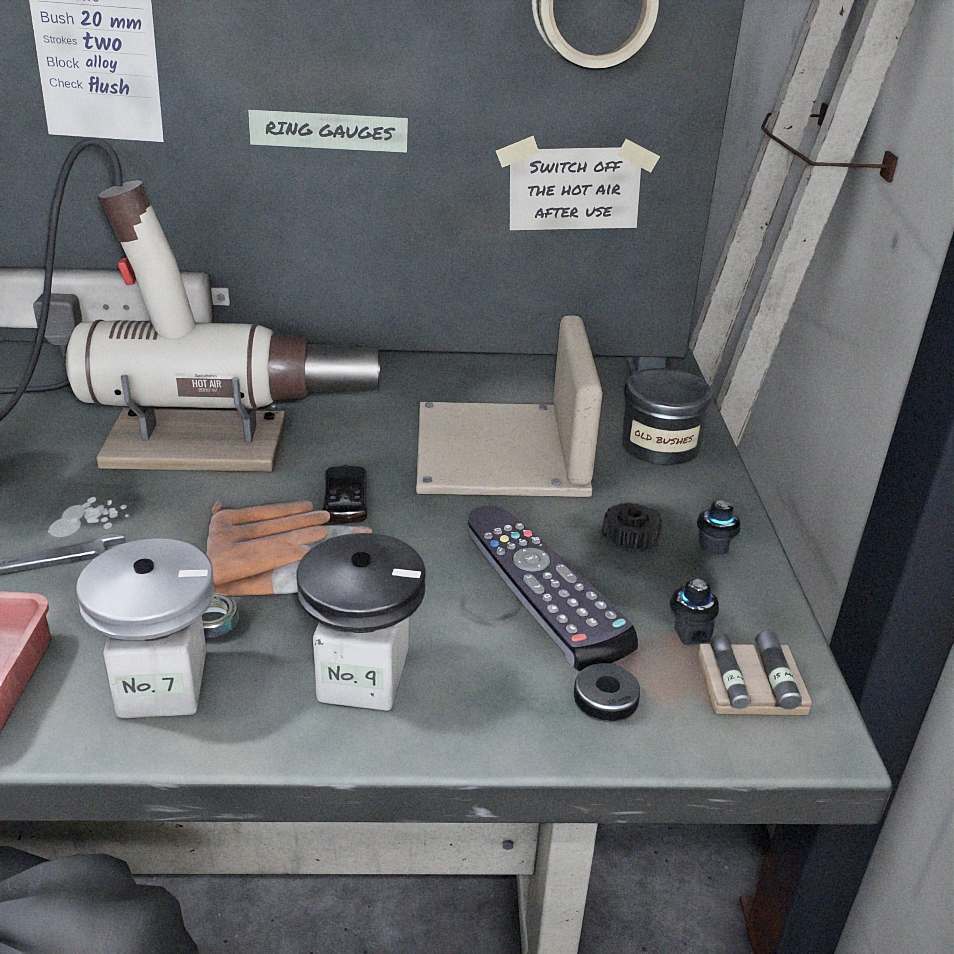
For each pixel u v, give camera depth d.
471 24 0.874
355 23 0.871
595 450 0.860
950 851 1.012
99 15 0.861
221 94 0.899
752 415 1.664
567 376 0.886
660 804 0.630
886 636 1.003
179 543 0.653
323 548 0.654
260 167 0.934
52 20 0.862
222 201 0.950
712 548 0.814
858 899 1.224
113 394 0.860
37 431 0.935
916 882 1.081
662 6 0.870
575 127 0.922
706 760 0.637
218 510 0.827
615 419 0.998
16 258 0.974
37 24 0.864
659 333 1.034
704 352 1.450
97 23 0.865
